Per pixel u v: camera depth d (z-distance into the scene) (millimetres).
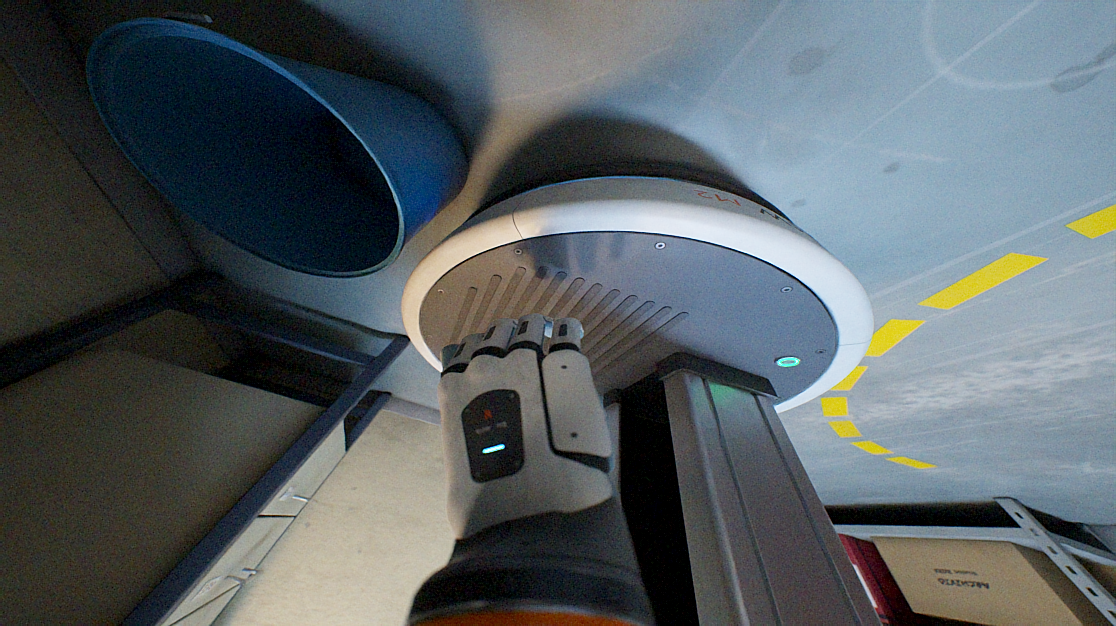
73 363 591
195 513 506
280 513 679
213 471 551
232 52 242
